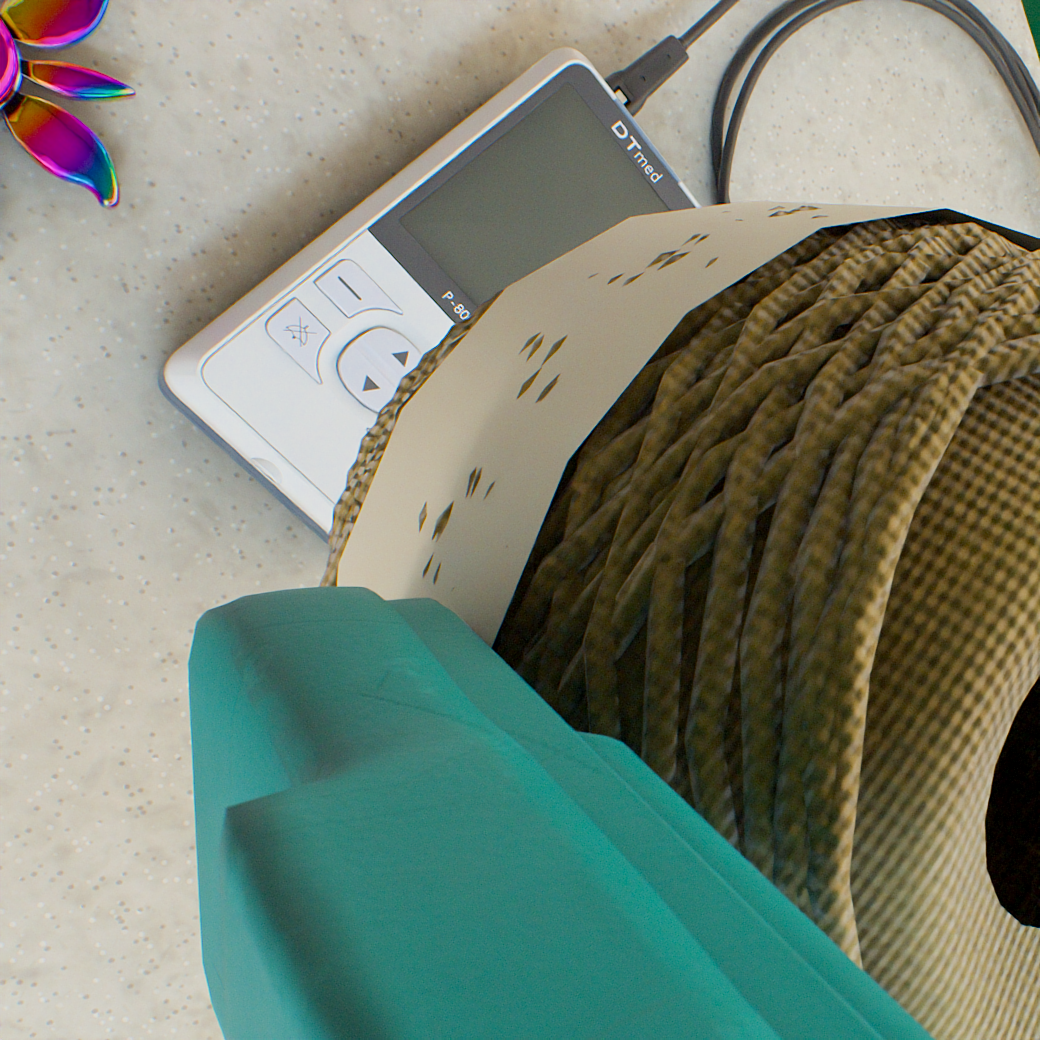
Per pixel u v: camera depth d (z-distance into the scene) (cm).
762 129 34.1
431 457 8.0
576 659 7.0
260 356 24.9
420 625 6.0
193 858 27.6
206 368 24.4
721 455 6.8
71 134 24.4
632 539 6.9
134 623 26.6
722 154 32.9
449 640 5.9
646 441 7.1
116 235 25.8
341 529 9.6
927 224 8.7
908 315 7.1
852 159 35.9
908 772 6.7
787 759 6.3
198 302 26.7
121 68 25.6
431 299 26.7
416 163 26.6
